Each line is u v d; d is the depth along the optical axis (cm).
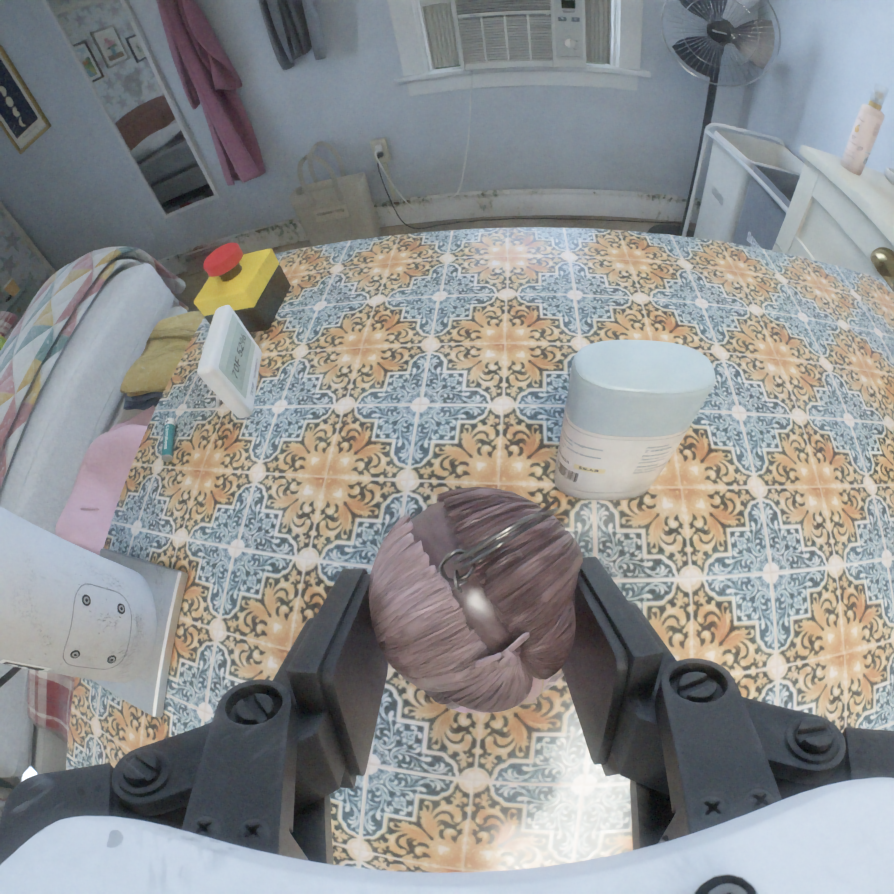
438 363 31.8
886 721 13.4
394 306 36.0
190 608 24.4
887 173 40.5
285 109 130.2
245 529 27.0
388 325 34.8
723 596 20.6
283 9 81.8
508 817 16.4
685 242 36.6
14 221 138.8
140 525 28.3
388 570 7.5
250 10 86.2
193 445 31.5
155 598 23.8
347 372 32.7
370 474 27.8
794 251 60.8
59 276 87.7
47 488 67.3
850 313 29.7
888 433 23.0
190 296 190.0
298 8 84.1
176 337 80.4
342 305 37.2
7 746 39.5
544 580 6.8
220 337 28.1
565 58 103.3
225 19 87.1
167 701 21.0
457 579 6.0
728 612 20.1
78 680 21.7
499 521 7.4
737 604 20.2
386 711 20.3
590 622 7.1
